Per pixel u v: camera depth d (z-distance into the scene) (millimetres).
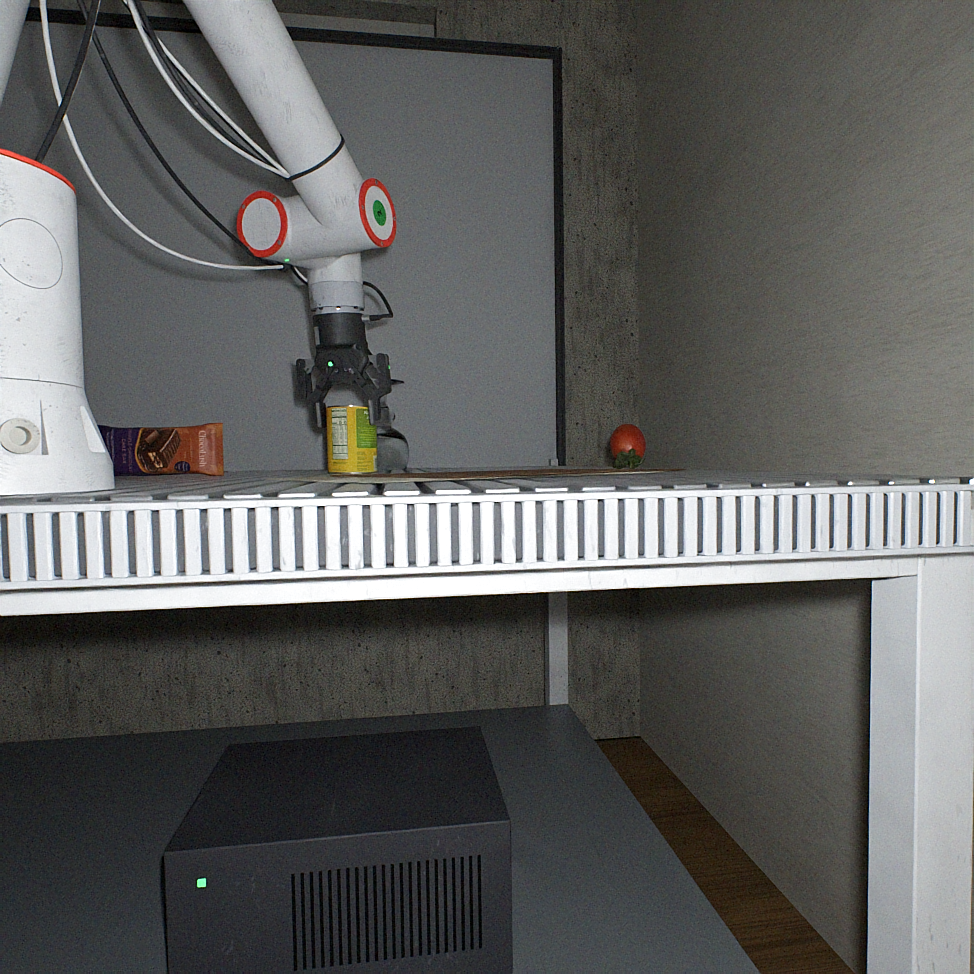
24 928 862
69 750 1399
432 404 1605
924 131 891
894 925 494
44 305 422
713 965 782
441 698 1891
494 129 1598
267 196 811
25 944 833
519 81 1602
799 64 1156
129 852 1027
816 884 1157
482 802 805
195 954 719
